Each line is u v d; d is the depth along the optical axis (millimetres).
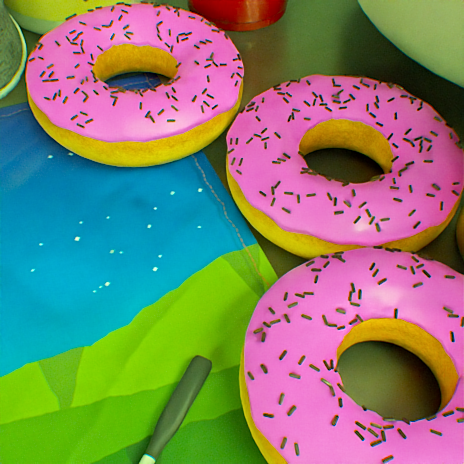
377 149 317
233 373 262
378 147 316
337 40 401
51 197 316
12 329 271
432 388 262
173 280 288
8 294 282
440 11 313
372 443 208
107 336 271
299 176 282
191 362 257
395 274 252
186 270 292
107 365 263
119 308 279
